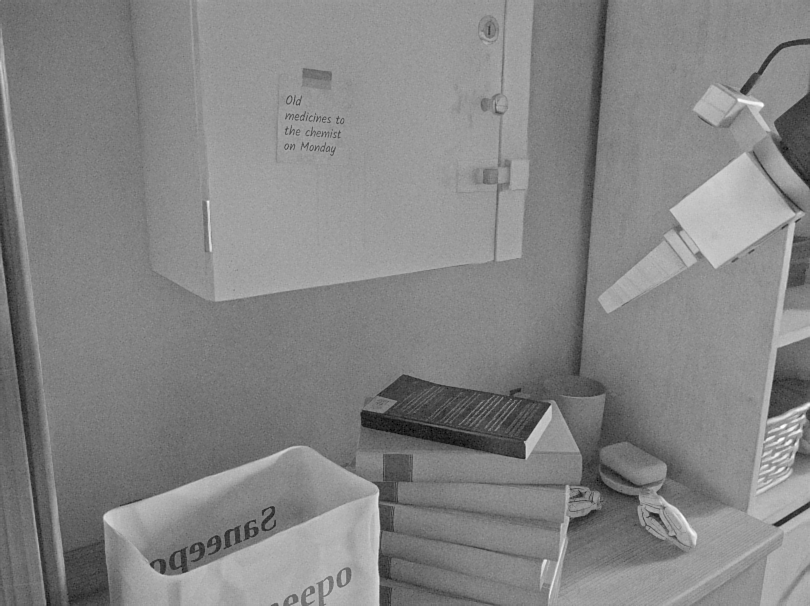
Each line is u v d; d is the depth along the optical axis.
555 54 1.075
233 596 0.499
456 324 1.069
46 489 0.448
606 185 1.134
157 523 0.568
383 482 0.748
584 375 1.223
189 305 0.819
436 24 0.728
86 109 0.715
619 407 1.174
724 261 0.571
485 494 0.728
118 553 0.519
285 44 0.638
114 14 0.712
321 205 0.692
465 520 0.730
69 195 0.722
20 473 0.431
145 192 0.757
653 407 1.121
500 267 1.099
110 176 0.741
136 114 0.744
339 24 0.665
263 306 0.875
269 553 0.514
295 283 0.693
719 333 1.016
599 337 1.187
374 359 0.992
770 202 0.545
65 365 0.753
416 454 0.724
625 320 1.141
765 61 0.577
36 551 0.446
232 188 0.636
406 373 1.031
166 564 0.580
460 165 0.782
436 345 1.054
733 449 1.024
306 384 0.935
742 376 0.998
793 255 1.218
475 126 0.785
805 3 0.868
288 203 0.671
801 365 1.314
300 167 0.671
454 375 1.088
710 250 0.576
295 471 0.655
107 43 0.714
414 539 0.755
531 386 1.198
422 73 0.730
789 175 0.539
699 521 0.967
